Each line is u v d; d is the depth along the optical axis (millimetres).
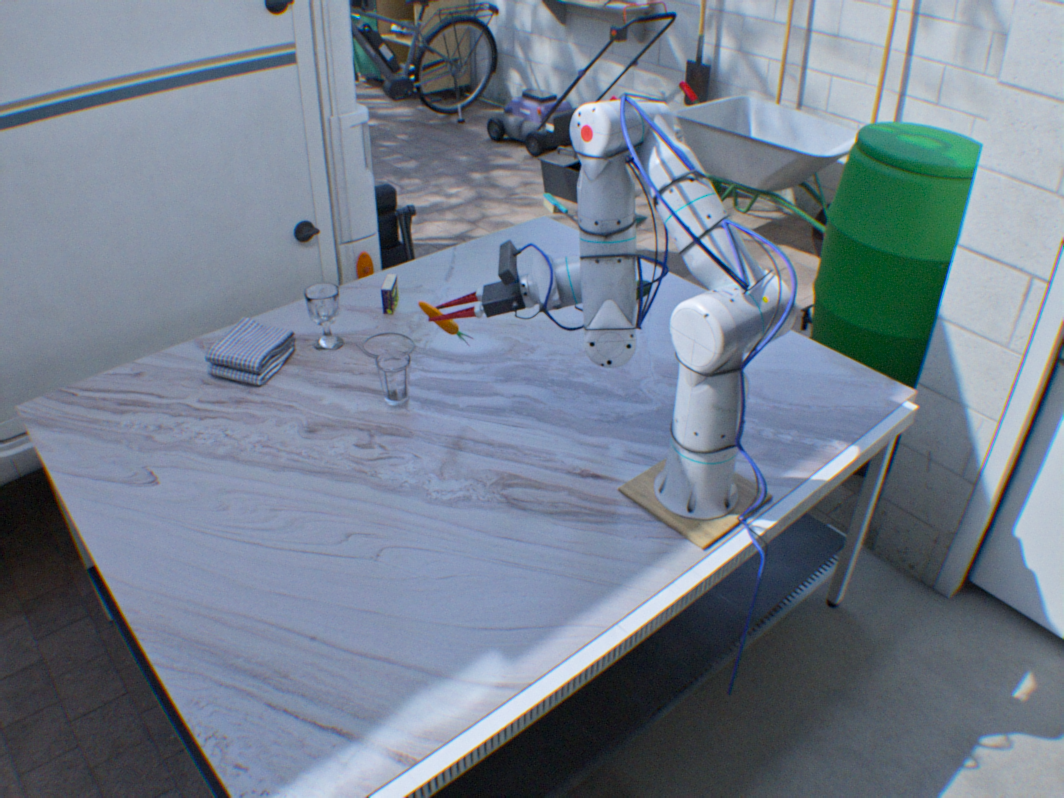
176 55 1831
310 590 1392
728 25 4510
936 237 2239
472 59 6406
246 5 1882
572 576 1423
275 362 1929
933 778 1824
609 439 1737
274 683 1234
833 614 2260
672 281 2325
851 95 4093
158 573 1414
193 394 1866
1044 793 1761
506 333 2088
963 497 2141
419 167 5187
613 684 1819
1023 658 2099
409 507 1565
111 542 1473
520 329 2104
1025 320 1842
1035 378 1874
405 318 2149
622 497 1589
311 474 1641
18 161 1705
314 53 2058
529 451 1704
